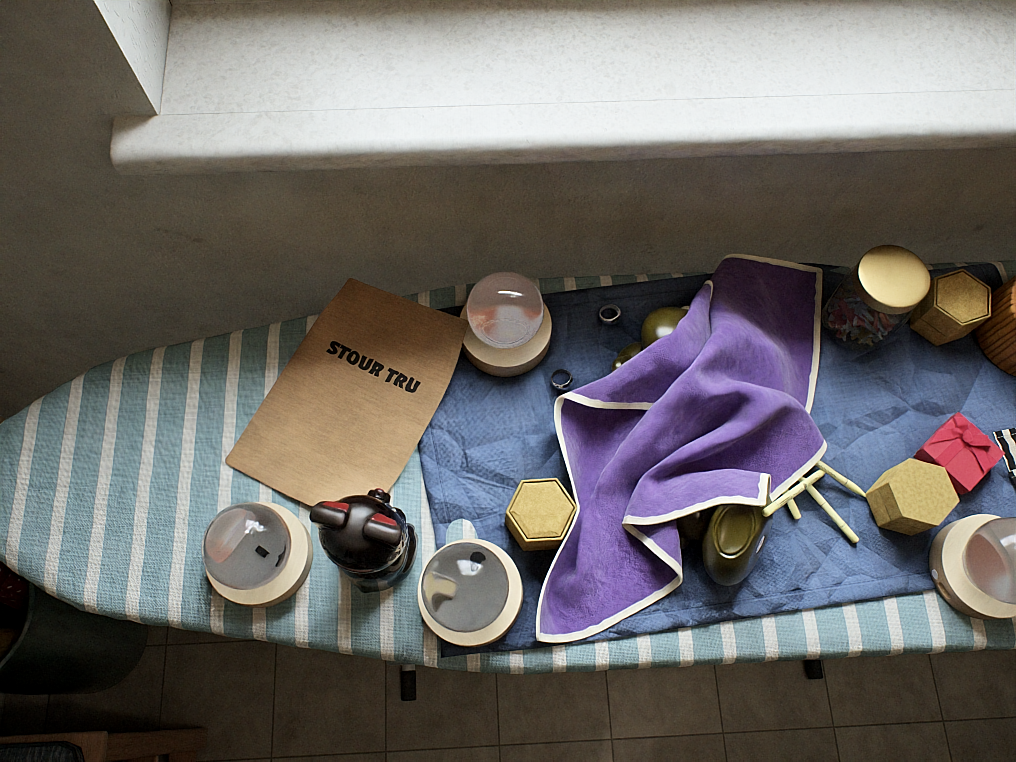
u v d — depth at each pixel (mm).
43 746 1063
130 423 790
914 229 889
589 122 669
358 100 673
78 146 696
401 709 1542
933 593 746
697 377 724
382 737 1525
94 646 1362
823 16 711
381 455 780
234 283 925
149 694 1544
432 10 707
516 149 666
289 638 727
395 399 799
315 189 769
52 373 1131
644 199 811
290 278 921
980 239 916
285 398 798
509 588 709
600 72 687
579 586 725
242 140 658
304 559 723
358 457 779
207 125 663
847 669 1579
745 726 1542
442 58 689
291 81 679
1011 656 1592
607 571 740
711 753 1525
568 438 759
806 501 770
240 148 657
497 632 698
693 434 751
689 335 731
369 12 705
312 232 836
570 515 714
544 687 1559
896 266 754
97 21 574
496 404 799
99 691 1534
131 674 1556
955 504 718
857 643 731
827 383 812
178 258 870
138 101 649
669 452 745
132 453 780
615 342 824
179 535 754
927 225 883
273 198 778
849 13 713
